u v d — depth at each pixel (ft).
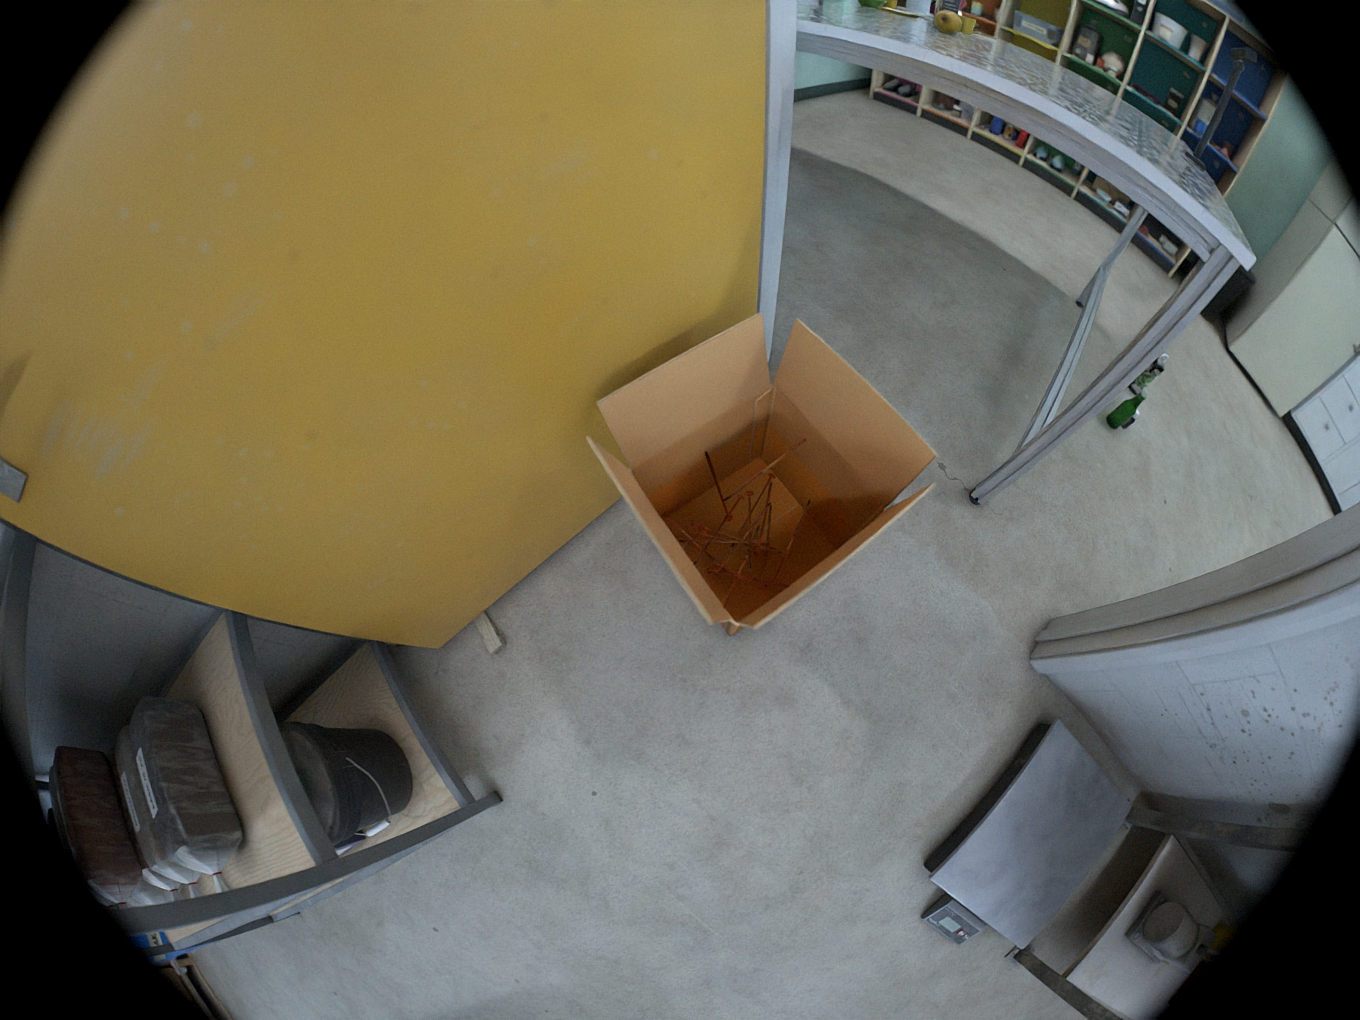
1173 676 1.194
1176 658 1.125
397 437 1.489
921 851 1.948
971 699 2.401
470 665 2.854
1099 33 2.363
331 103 0.561
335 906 1.739
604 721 2.634
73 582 0.568
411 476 1.676
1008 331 3.785
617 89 1.061
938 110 6.379
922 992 1.265
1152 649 1.287
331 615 1.773
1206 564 2.319
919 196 5.024
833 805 2.226
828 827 2.156
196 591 1.001
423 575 2.186
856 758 2.357
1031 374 3.523
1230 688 0.792
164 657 1.199
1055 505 2.924
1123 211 4.530
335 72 0.504
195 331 0.640
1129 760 1.710
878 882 1.890
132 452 0.592
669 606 2.958
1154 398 3.246
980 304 3.976
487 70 0.771
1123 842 1.431
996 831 1.715
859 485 2.220
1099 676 1.806
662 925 1.895
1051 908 1.241
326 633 2.172
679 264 1.941
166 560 0.831
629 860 2.161
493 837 2.243
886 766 2.298
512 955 1.730
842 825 2.148
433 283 1.185
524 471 2.254
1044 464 3.099
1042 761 1.868
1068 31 2.689
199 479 0.858
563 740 2.585
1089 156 0.920
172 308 0.544
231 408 0.860
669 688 2.708
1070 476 3.014
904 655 2.625
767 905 1.920
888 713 2.464
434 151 0.868
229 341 0.749
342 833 1.341
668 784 2.409
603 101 1.071
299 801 1.034
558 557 3.183
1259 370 2.805
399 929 1.736
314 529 1.406
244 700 1.191
